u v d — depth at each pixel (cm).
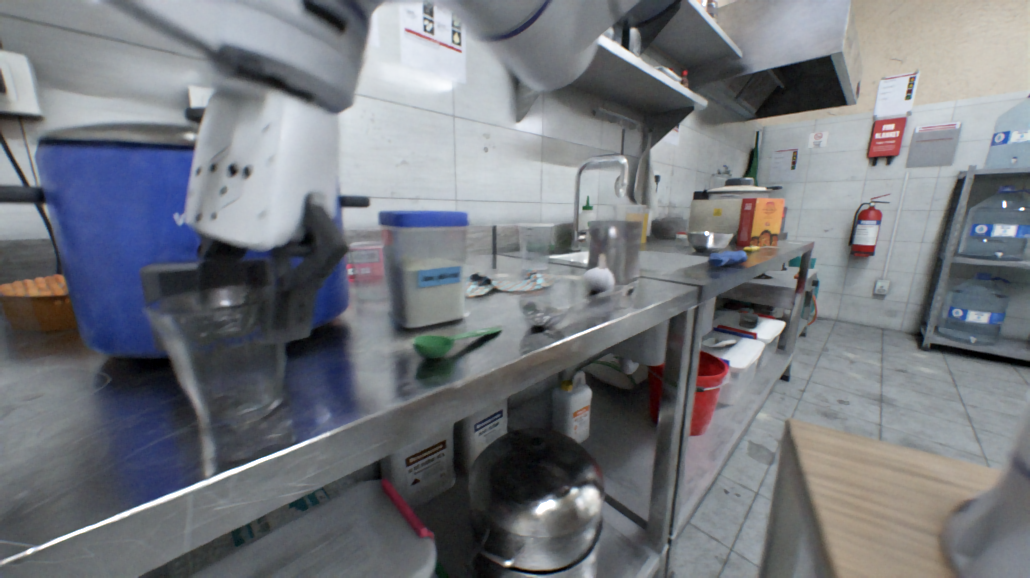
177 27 16.8
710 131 246.6
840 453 45.8
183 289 29.6
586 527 67.7
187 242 30.4
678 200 226.7
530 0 23.2
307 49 21.6
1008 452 143.6
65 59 55.7
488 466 75.4
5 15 51.5
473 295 61.2
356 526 51.2
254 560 46.1
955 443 148.9
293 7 20.6
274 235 22.0
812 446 47.1
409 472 90.2
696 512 113.3
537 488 69.0
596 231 71.9
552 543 64.6
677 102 160.2
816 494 39.1
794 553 53.1
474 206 115.1
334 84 23.5
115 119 60.1
